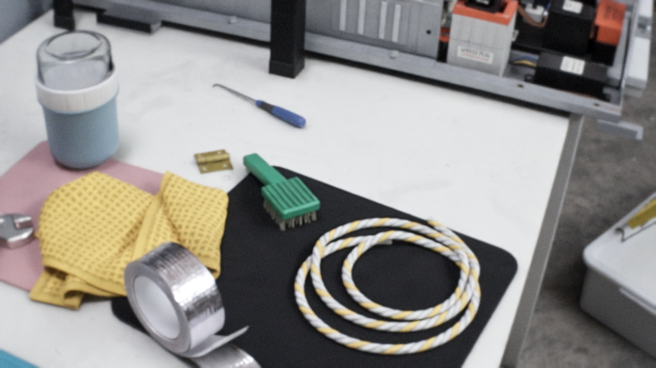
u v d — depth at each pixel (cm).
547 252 160.0
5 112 111.6
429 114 116.0
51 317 81.5
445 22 137.1
